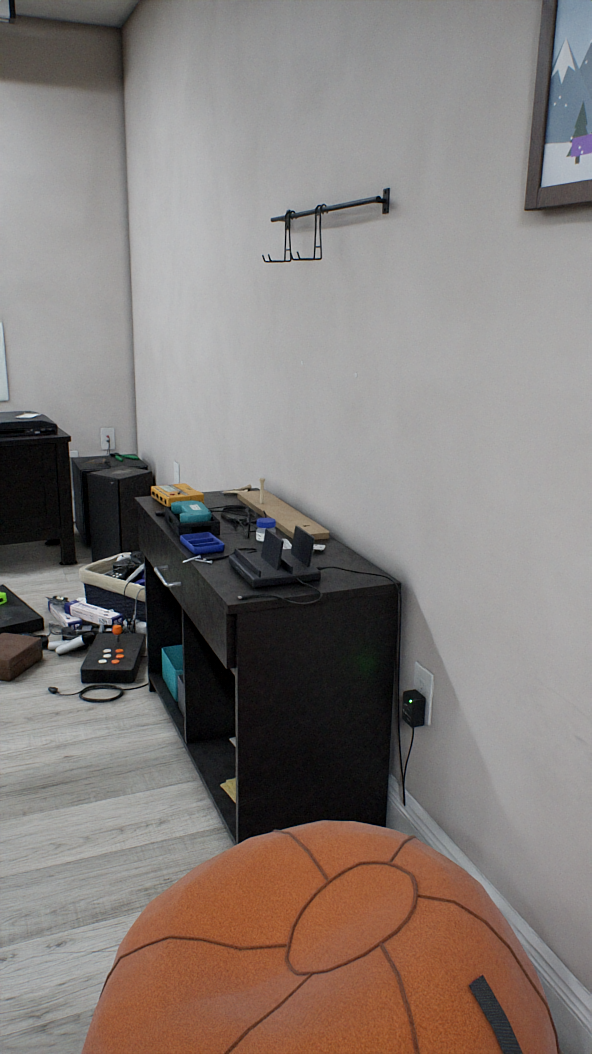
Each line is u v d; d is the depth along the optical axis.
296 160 2.065
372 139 1.696
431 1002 1.027
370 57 1.673
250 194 2.394
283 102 2.108
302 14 1.954
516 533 1.366
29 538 3.572
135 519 3.613
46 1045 1.353
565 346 1.216
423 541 1.652
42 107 3.738
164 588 2.464
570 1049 1.335
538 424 1.289
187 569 1.864
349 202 1.733
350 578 1.731
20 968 1.504
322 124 1.908
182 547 1.921
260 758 1.701
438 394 1.551
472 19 1.350
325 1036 1.001
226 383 2.776
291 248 2.147
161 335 3.586
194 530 2.030
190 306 3.107
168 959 1.192
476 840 1.569
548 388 1.259
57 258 3.930
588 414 1.184
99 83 3.798
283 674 1.667
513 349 1.330
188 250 3.062
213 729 2.149
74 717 2.384
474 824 1.571
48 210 3.860
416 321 1.600
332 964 1.135
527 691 1.378
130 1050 1.078
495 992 1.071
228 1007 1.109
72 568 3.643
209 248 2.815
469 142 1.389
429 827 1.722
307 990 1.101
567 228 1.189
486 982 1.062
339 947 1.158
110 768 2.134
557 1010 1.357
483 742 1.516
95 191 3.914
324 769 1.770
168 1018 1.092
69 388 4.110
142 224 3.732
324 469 2.078
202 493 2.289
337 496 2.020
